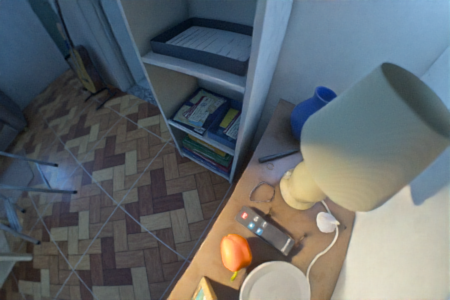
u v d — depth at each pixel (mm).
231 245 316
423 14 170
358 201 174
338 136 177
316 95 378
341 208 396
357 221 360
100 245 823
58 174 1086
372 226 295
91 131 1305
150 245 837
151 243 843
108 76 1486
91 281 699
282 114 587
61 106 1549
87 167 1115
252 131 739
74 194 998
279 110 597
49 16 1079
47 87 1850
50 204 949
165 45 423
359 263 270
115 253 803
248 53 420
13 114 1139
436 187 164
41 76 1722
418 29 199
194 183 1034
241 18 466
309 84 532
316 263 329
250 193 440
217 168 954
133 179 1058
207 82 821
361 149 149
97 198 986
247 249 314
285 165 480
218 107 786
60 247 790
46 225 861
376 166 138
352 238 344
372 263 234
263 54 306
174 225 899
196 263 353
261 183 452
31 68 1537
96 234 858
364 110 142
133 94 1524
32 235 808
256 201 430
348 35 333
